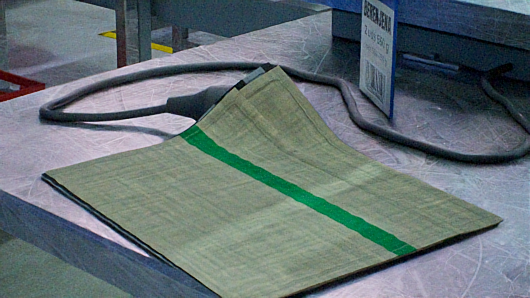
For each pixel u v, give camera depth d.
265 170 0.717
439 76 0.936
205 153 0.745
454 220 0.650
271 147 0.753
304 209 0.659
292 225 0.637
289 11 2.343
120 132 0.796
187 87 0.899
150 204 0.665
